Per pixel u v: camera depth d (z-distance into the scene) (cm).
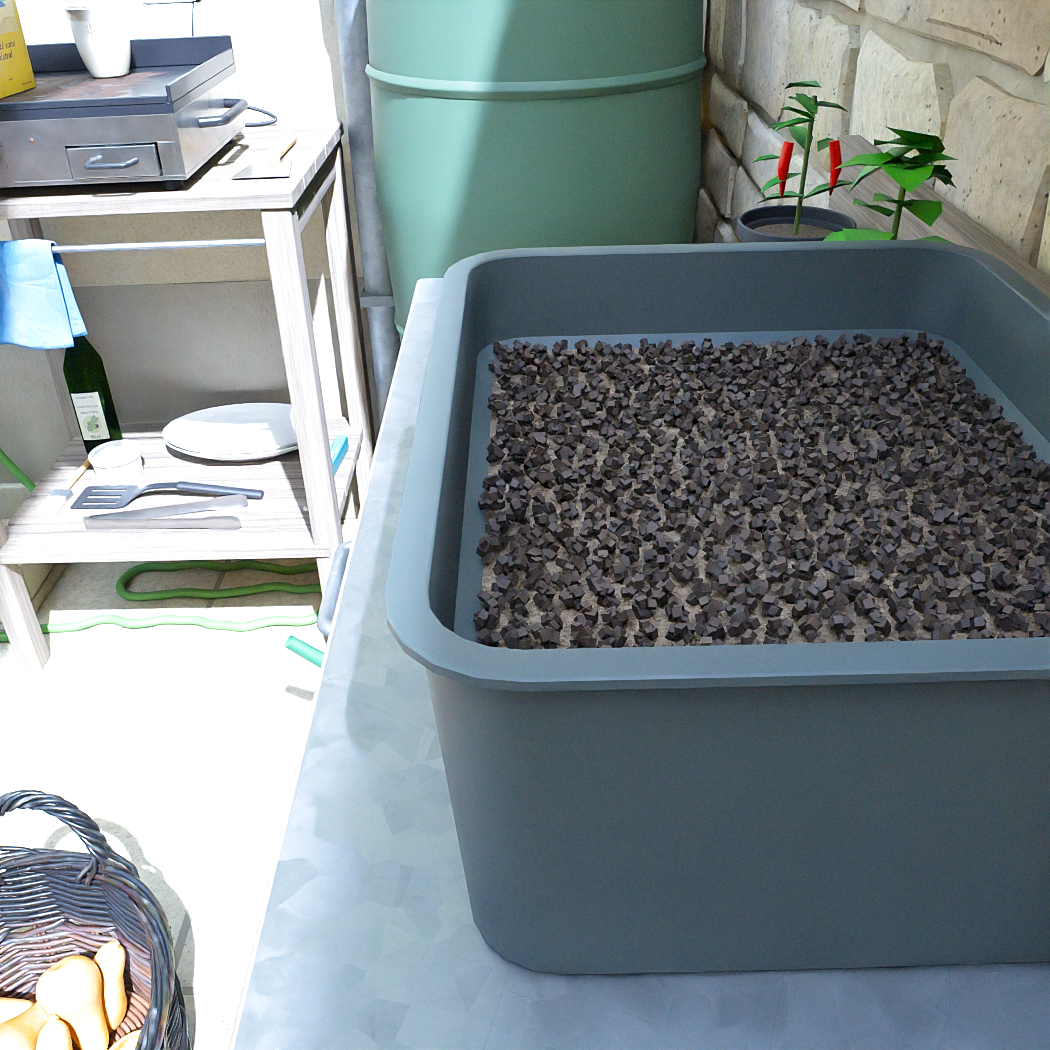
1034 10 59.5
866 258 51.8
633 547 36.6
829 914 31.7
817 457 41.6
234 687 169.7
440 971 34.3
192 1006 121.0
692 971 33.8
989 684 25.8
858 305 53.1
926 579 35.6
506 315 53.2
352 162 166.9
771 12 119.4
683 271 52.2
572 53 118.2
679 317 53.4
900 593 33.6
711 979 33.8
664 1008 32.9
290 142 149.9
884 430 43.3
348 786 41.5
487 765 28.0
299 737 159.4
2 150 128.0
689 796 28.3
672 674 24.6
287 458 184.4
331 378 196.3
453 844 38.9
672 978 33.9
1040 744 27.1
